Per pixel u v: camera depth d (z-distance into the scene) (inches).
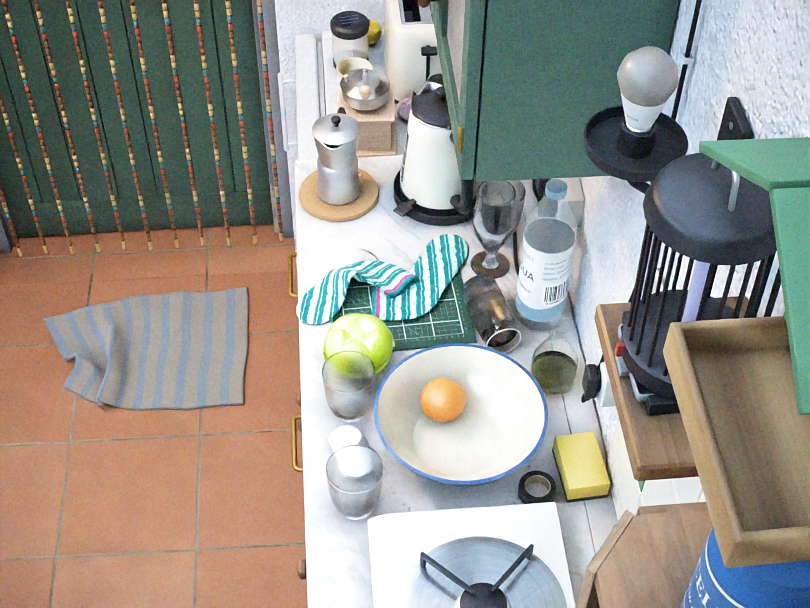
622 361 42.97
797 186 21.10
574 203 75.14
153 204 129.92
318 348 77.80
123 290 127.01
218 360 120.23
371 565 64.95
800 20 39.45
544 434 69.19
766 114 43.23
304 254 83.66
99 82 116.96
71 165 124.83
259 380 118.87
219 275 128.68
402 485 70.62
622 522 37.30
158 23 112.38
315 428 73.40
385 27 97.71
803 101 39.77
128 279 128.18
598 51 54.15
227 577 103.71
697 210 36.21
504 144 57.97
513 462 69.88
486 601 62.05
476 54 53.82
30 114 119.13
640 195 61.71
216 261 130.12
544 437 73.13
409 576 63.93
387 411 71.56
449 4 63.10
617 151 45.74
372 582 64.24
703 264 39.03
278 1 103.44
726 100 47.53
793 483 26.43
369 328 74.75
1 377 118.63
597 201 71.69
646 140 44.82
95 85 117.19
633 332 41.69
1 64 114.17
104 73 116.19
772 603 29.87
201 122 121.99
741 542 24.44
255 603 102.03
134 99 118.96
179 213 131.29
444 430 72.84
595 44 53.83
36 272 128.68
